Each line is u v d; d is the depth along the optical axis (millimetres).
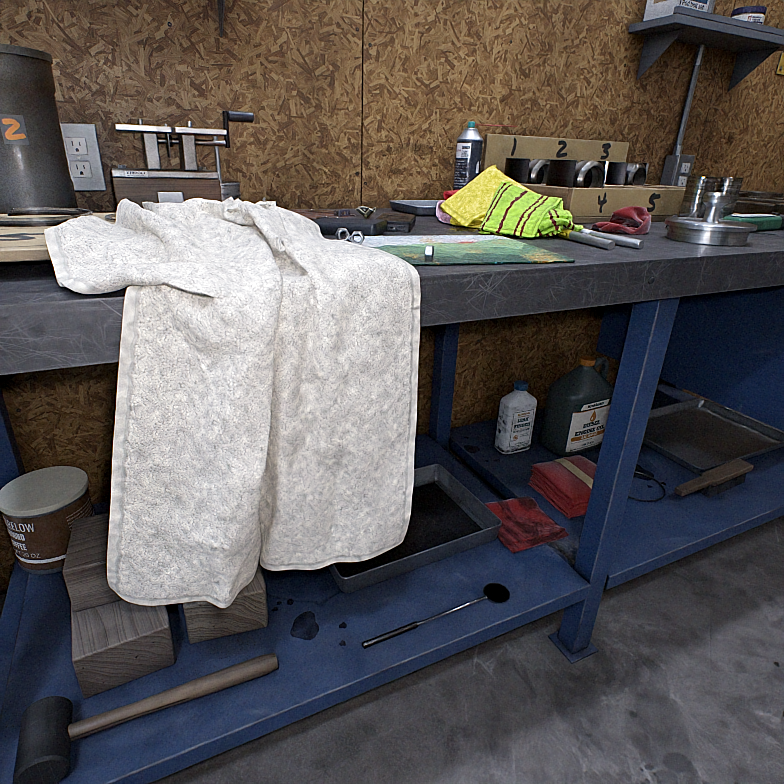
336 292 539
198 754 771
